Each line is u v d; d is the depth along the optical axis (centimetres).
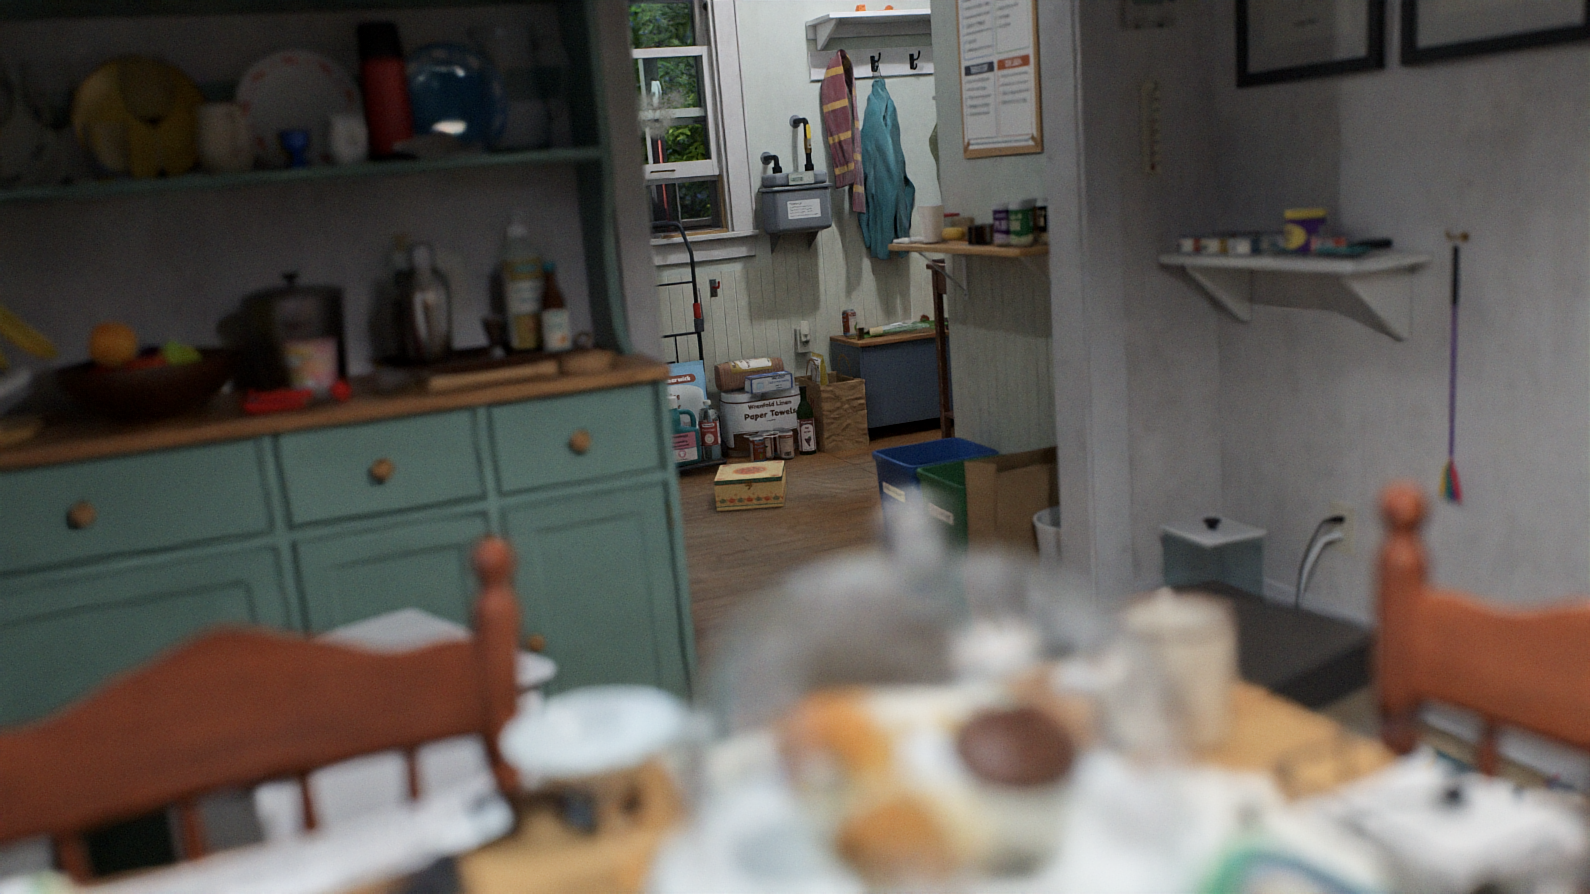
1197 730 95.4
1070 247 294.4
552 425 214.1
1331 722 137.5
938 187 608.5
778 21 567.6
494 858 89.3
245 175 205.8
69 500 189.9
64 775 96.9
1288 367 288.3
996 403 414.6
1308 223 262.9
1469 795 78.5
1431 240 246.9
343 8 225.7
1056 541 337.2
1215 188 301.7
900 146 590.9
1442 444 251.8
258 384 233.3
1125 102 289.2
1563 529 229.7
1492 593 246.0
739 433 564.3
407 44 233.1
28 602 190.1
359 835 93.3
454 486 209.9
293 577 203.0
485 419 209.8
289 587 203.0
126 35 217.0
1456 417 247.7
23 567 189.1
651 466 221.5
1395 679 100.8
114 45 216.6
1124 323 296.2
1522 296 230.4
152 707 99.5
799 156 581.1
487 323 222.8
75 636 193.6
